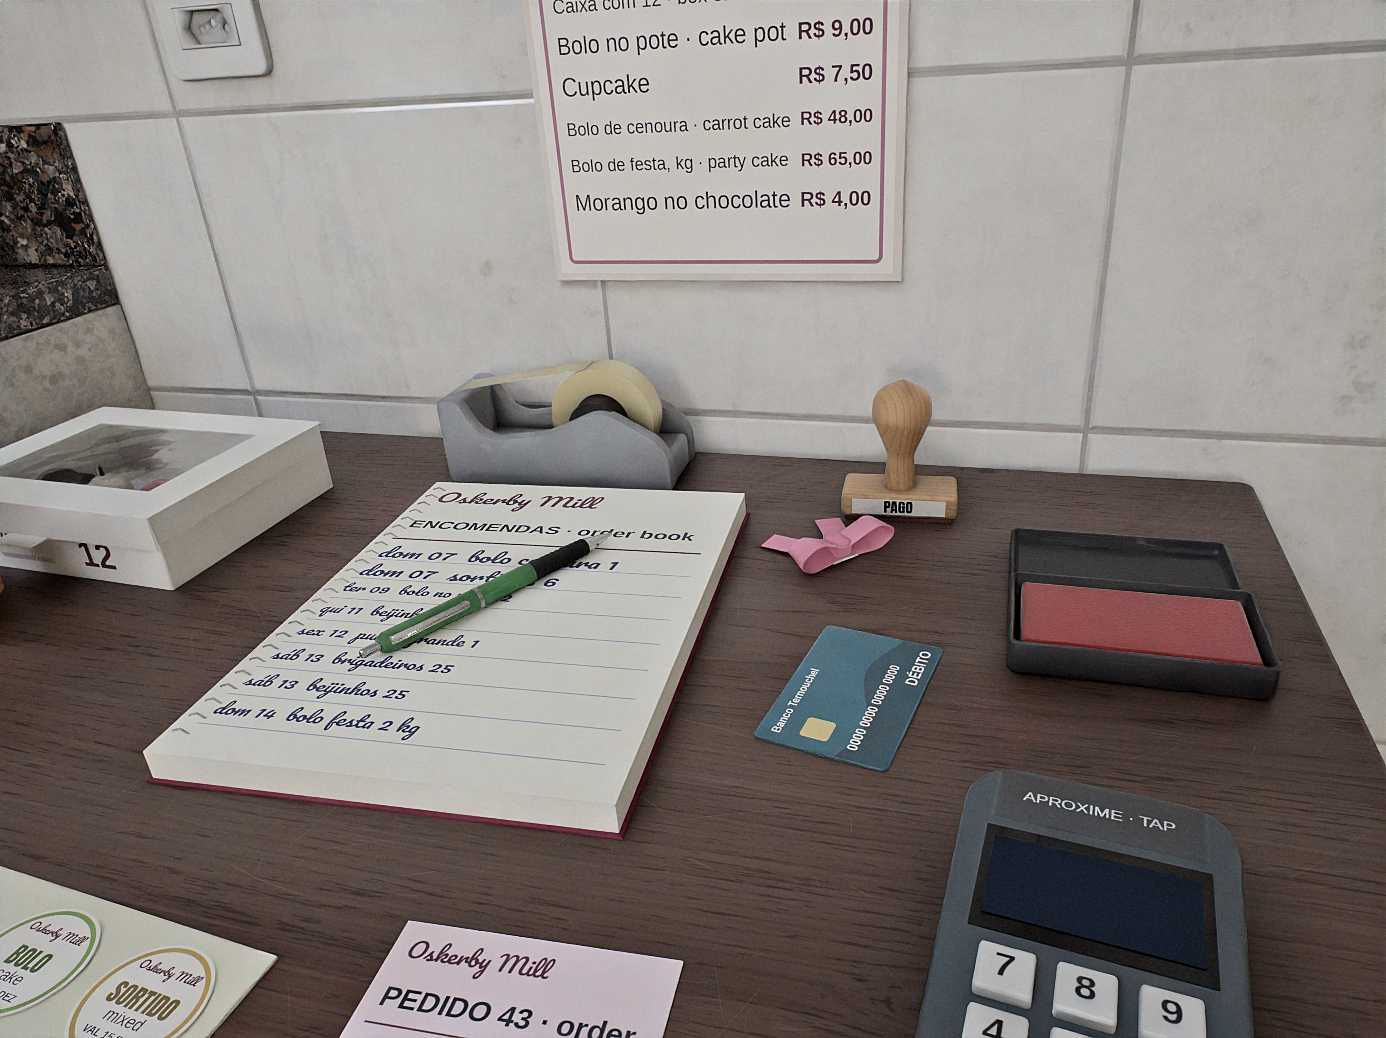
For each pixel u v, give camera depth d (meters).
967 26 0.508
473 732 0.373
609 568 0.482
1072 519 0.527
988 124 0.525
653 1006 0.278
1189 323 0.540
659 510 0.538
